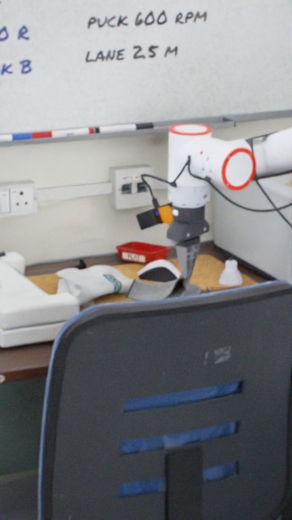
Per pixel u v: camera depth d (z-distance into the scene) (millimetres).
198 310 2146
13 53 2923
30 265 3034
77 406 2195
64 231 3084
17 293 2615
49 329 2560
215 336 2205
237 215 3029
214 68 3118
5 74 2927
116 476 2260
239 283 2903
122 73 3032
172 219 2750
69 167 3051
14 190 2968
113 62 3018
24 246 3054
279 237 2867
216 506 2346
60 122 3002
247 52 3141
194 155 2625
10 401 3061
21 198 2980
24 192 2979
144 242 3106
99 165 3079
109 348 2149
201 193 2689
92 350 2145
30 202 2990
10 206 2974
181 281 2855
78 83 2997
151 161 3127
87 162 3066
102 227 3118
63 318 2566
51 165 3033
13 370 2441
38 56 2946
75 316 2126
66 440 2219
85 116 3022
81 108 3014
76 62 2984
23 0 2904
